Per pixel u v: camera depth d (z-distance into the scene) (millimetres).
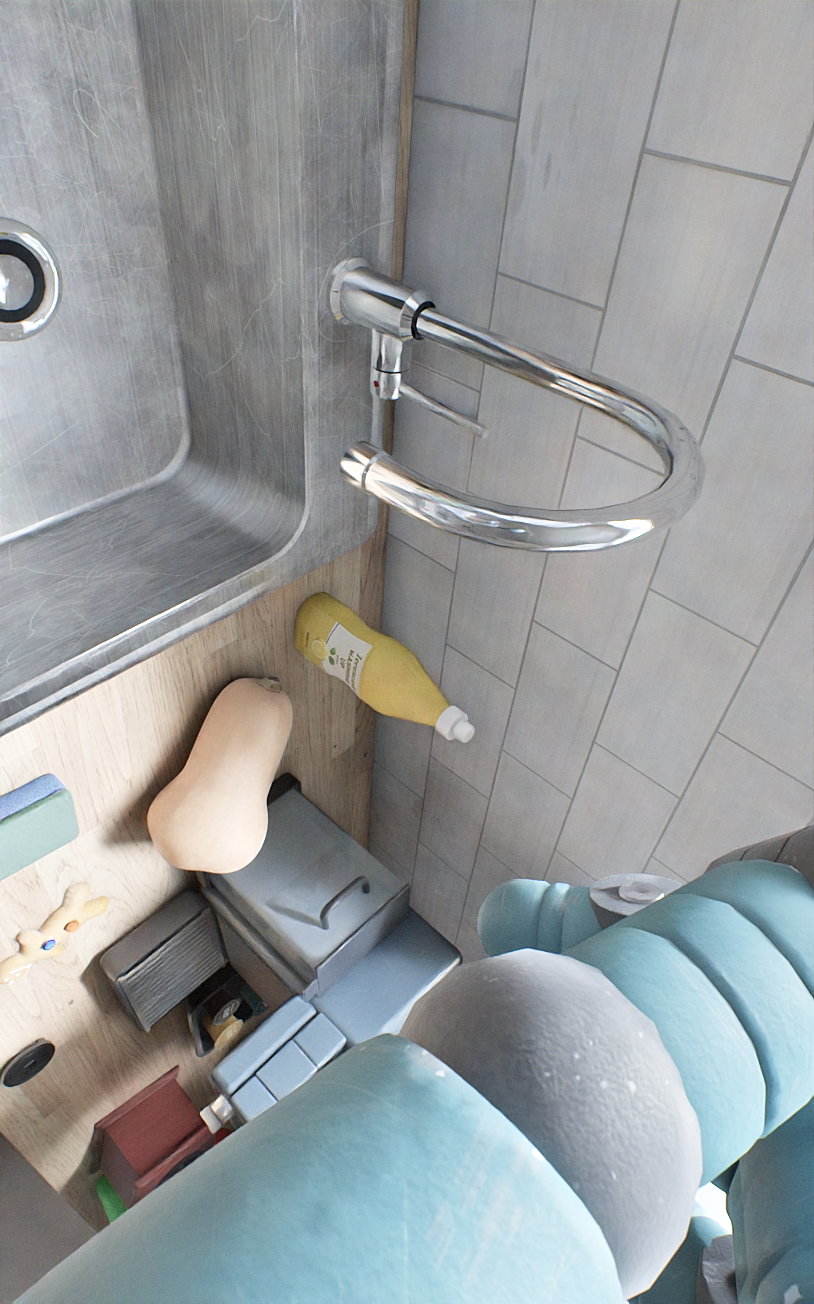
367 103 570
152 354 744
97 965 911
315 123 549
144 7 576
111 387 731
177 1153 1115
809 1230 57
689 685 684
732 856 78
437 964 895
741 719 663
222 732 766
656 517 416
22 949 789
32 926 788
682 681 687
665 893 110
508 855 1021
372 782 1188
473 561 800
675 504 424
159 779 813
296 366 666
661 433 487
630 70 487
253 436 754
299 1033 838
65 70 576
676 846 792
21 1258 1730
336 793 1125
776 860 71
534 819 942
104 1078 1069
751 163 466
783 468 538
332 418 715
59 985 876
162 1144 1130
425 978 883
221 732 767
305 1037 834
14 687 620
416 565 867
